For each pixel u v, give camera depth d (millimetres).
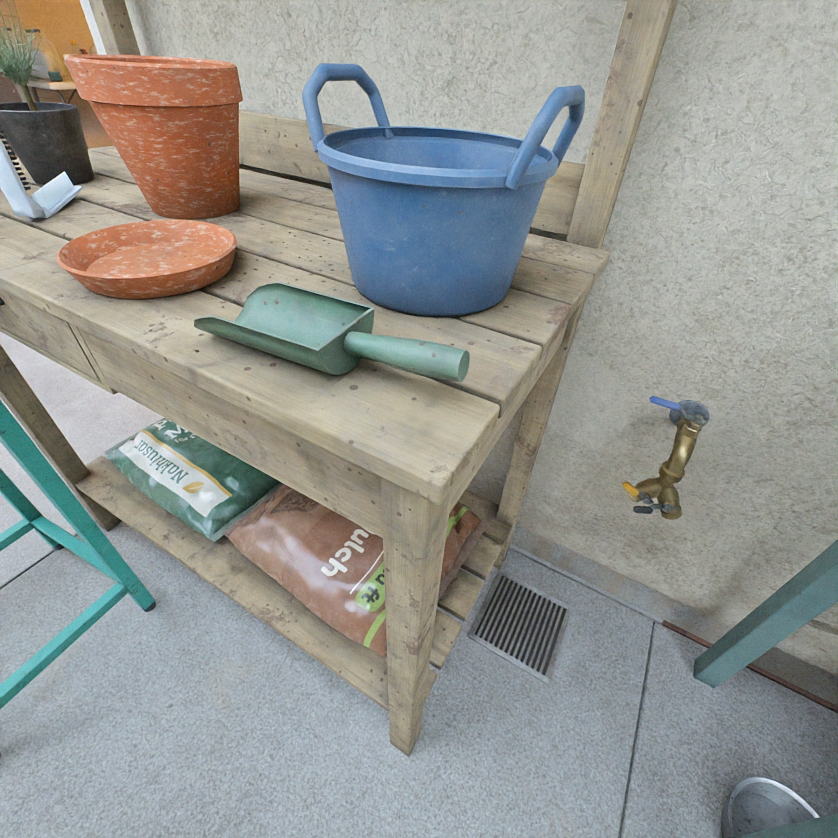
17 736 831
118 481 1061
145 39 876
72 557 1114
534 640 1017
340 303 352
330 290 446
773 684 975
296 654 968
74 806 761
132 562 1113
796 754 877
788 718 925
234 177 598
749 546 824
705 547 876
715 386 693
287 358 321
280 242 541
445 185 314
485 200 334
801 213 530
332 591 771
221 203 595
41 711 863
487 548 975
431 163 485
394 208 339
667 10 438
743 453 731
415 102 683
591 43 540
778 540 787
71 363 577
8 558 1103
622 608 1091
